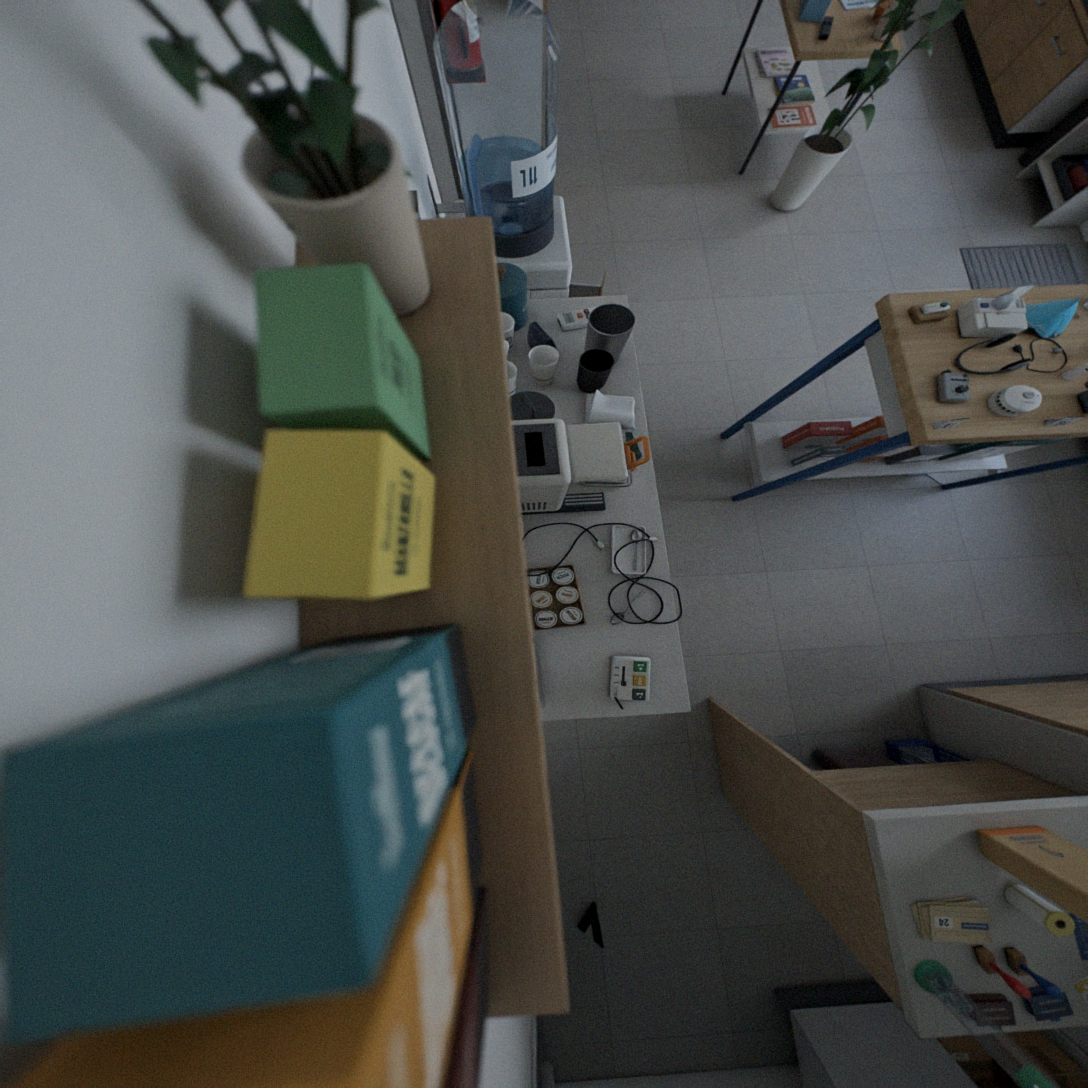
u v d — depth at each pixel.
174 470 0.139
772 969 1.374
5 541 0.093
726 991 1.363
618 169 1.887
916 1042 1.170
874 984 1.359
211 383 0.160
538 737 0.193
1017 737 1.211
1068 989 0.725
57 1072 0.072
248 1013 0.080
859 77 1.385
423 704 0.125
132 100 0.137
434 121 1.233
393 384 0.165
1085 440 1.688
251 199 0.198
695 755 1.481
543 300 0.771
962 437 0.796
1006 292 0.831
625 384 0.744
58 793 0.074
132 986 0.069
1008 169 1.903
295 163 0.151
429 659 0.141
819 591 1.580
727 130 1.927
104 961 0.069
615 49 2.000
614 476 0.469
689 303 1.778
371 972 0.070
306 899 0.071
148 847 0.072
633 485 0.714
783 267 1.810
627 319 0.661
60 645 0.101
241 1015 0.079
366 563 0.133
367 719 0.088
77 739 0.077
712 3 2.052
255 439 0.183
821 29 1.424
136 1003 0.069
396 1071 0.081
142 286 0.134
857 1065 1.125
